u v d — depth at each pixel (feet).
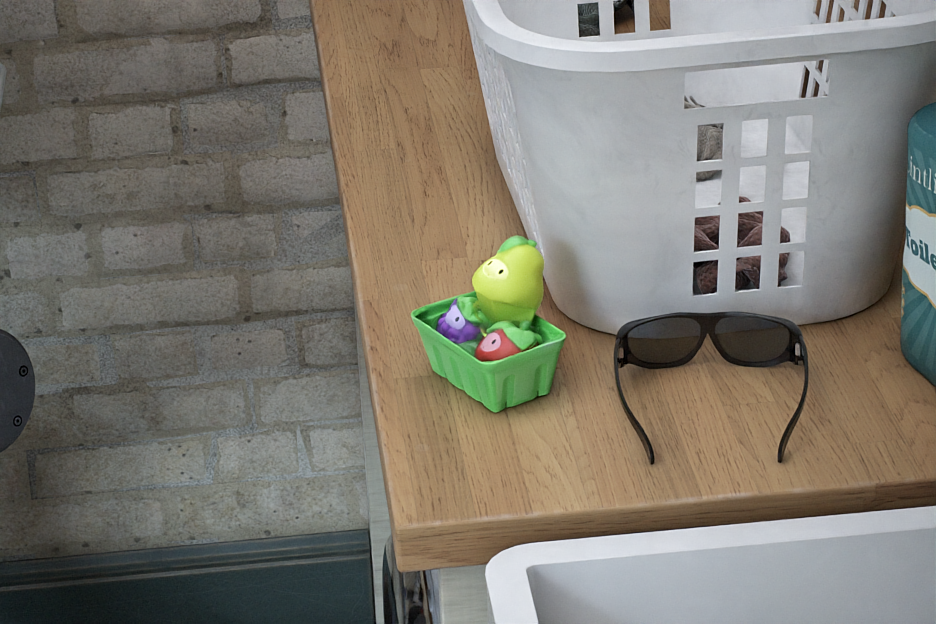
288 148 9.988
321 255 10.198
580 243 6.588
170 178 9.979
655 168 6.395
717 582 5.892
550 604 5.869
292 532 10.709
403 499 6.013
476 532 5.936
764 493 5.977
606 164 6.395
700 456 6.136
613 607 5.890
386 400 6.457
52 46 9.710
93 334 10.236
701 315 6.495
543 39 6.225
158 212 10.040
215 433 10.480
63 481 10.491
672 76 6.257
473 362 6.305
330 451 10.562
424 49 8.706
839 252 6.619
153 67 9.782
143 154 9.935
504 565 5.820
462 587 6.033
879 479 6.005
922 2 6.782
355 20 8.995
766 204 6.502
